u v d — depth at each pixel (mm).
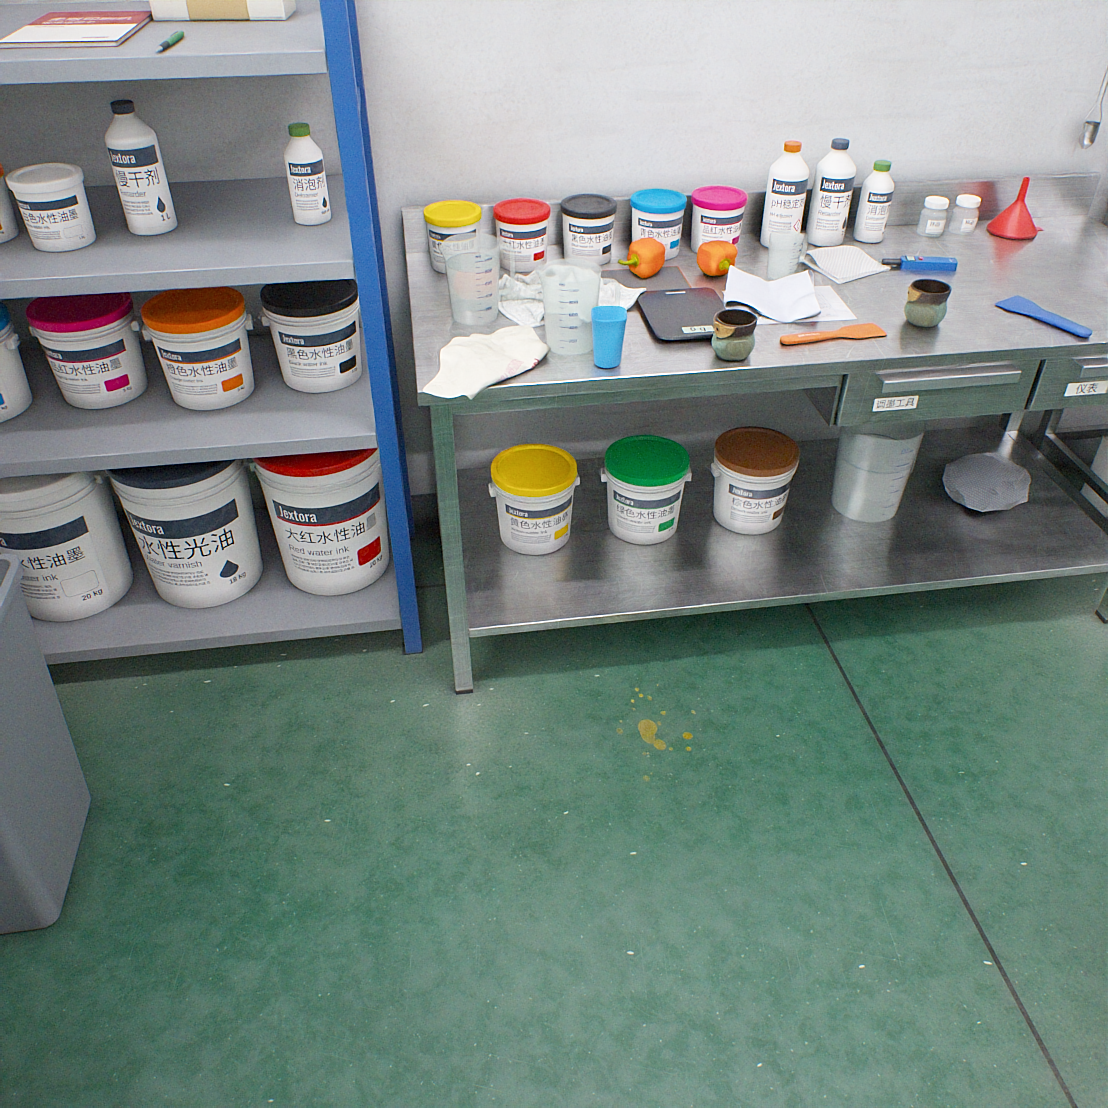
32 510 2063
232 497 2192
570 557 2335
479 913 1822
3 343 1942
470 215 2088
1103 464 2741
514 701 2241
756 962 1746
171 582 2260
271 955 1756
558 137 2183
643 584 2257
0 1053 1621
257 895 1851
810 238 2287
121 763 2099
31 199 1714
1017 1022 1662
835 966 1740
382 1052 1623
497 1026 1656
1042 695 2256
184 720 2196
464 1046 1630
